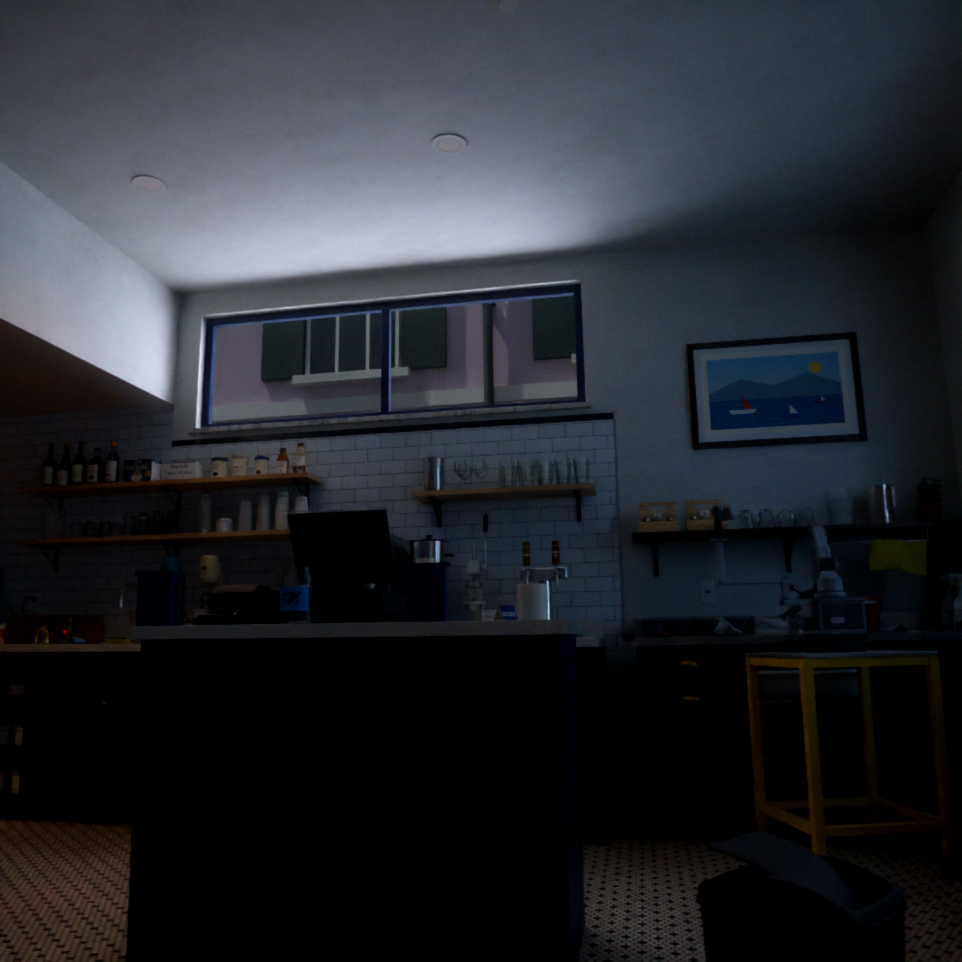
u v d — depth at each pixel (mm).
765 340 4539
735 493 4446
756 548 4374
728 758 3686
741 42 3106
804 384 4467
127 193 4099
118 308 4664
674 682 3781
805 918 1448
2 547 5247
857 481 4337
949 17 2968
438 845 2214
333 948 2433
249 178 3992
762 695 3820
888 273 4501
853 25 3014
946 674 3577
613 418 4643
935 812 3488
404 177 4011
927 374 4366
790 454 4428
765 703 3708
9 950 2404
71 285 4267
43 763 4203
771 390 4495
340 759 2306
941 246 4294
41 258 4049
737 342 4567
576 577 4528
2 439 5395
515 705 2243
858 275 4530
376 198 4198
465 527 4694
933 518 4062
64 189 4046
